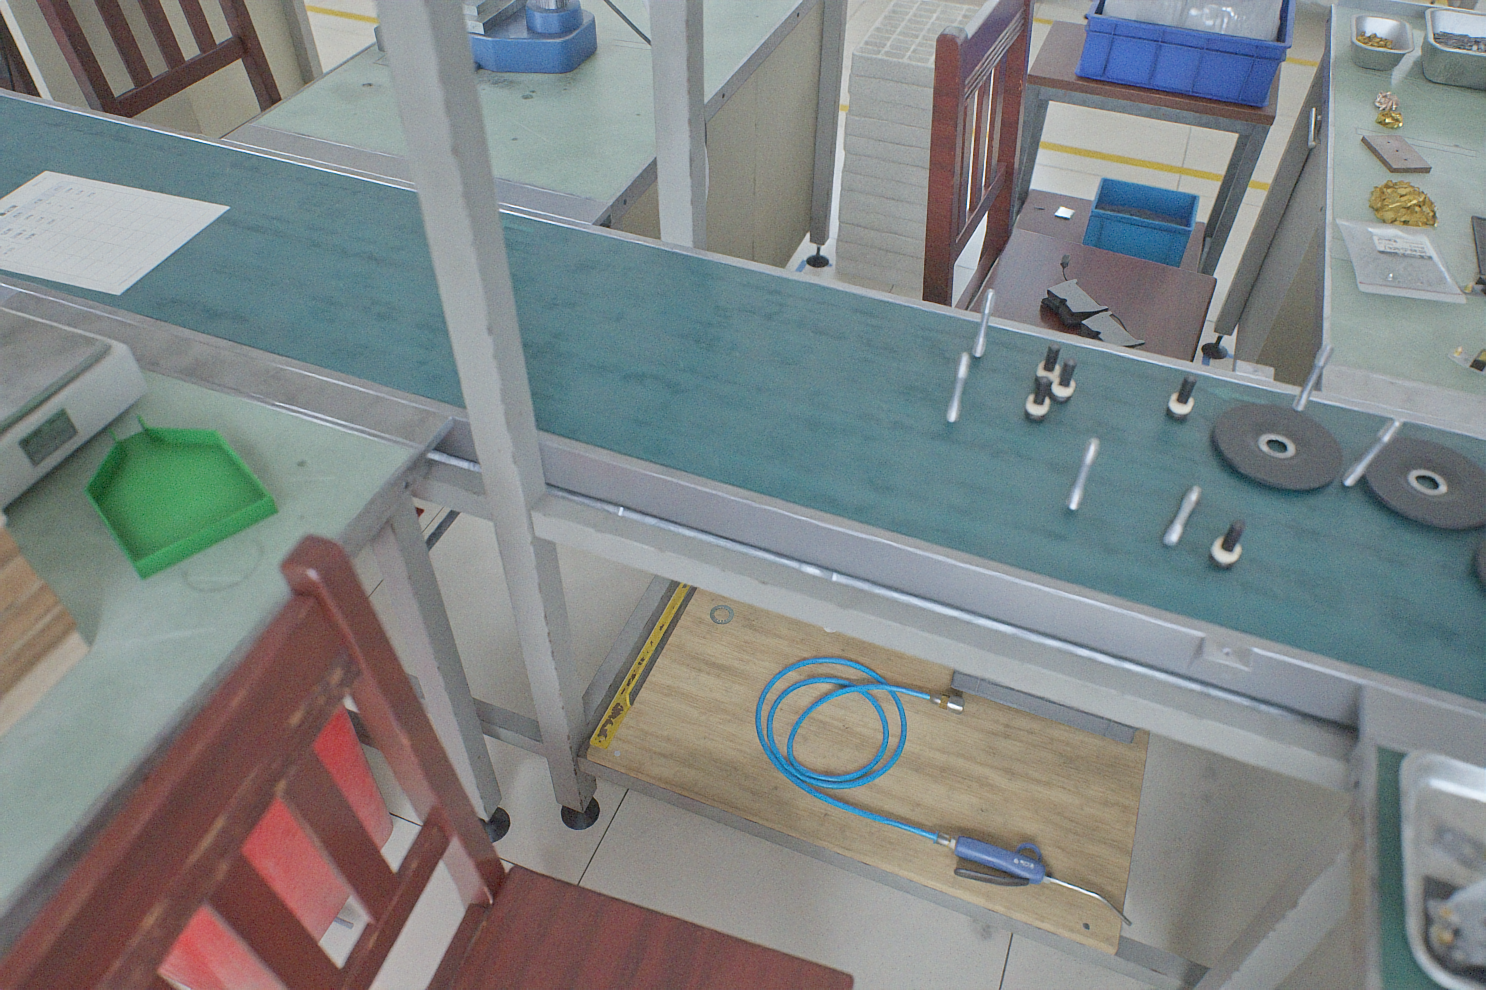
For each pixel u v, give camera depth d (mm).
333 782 810
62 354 1051
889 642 1036
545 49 1669
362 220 1387
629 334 1221
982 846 1330
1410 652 916
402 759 900
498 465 1069
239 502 1024
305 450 1080
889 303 1269
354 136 1546
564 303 1262
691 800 1422
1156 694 961
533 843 1585
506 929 1043
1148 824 1616
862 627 1036
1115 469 1072
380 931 904
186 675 887
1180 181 2981
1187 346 1709
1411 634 930
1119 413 1133
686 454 1081
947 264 1601
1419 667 905
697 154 1277
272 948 772
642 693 1513
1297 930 974
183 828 663
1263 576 975
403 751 888
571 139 1546
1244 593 960
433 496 1165
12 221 1374
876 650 1569
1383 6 1902
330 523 1010
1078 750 1455
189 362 1176
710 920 1507
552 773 1511
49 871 772
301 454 1076
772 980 1011
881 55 2265
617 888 1538
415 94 796
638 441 1094
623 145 1535
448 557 1978
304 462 1068
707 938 1039
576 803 1549
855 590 1043
